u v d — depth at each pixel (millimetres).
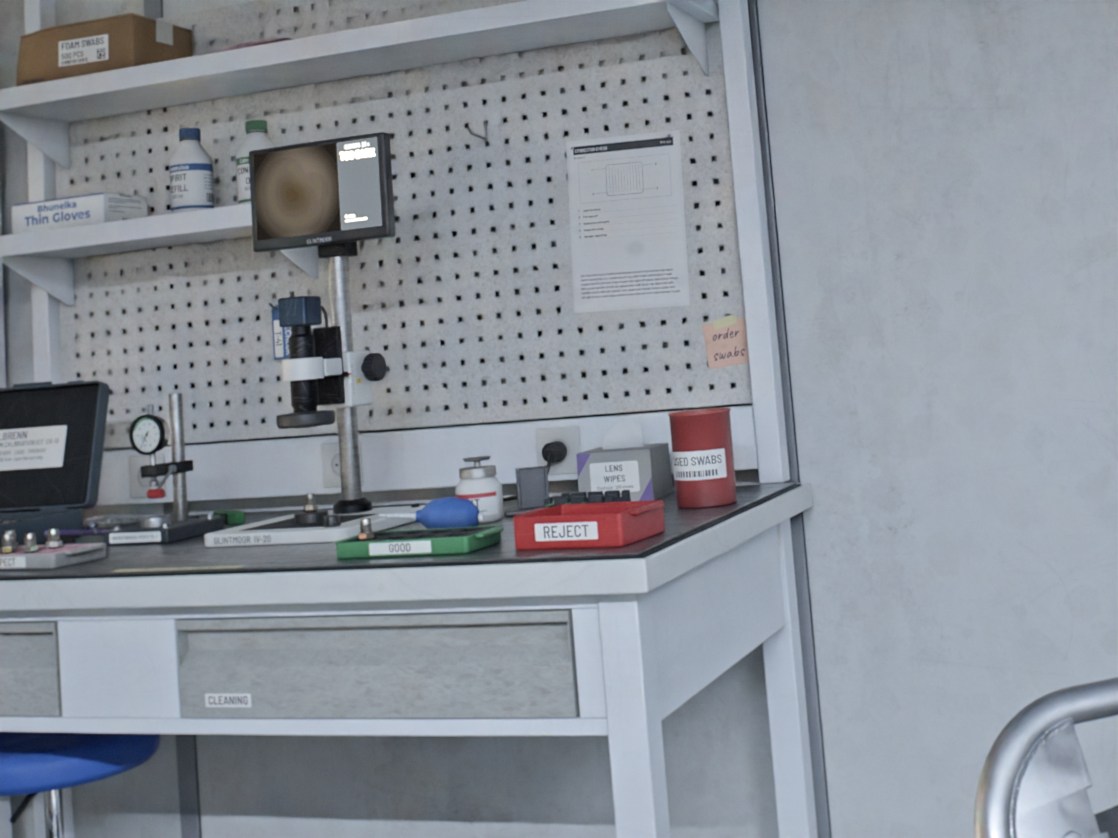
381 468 2604
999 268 2401
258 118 2790
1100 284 2352
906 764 2372
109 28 2669
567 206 2586
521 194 2614
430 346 2639
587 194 2575
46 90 2668
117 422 2823
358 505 2294
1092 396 2340
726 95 2484
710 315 2491
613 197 2560
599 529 1781
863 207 2477
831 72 2515
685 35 2428
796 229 2508
